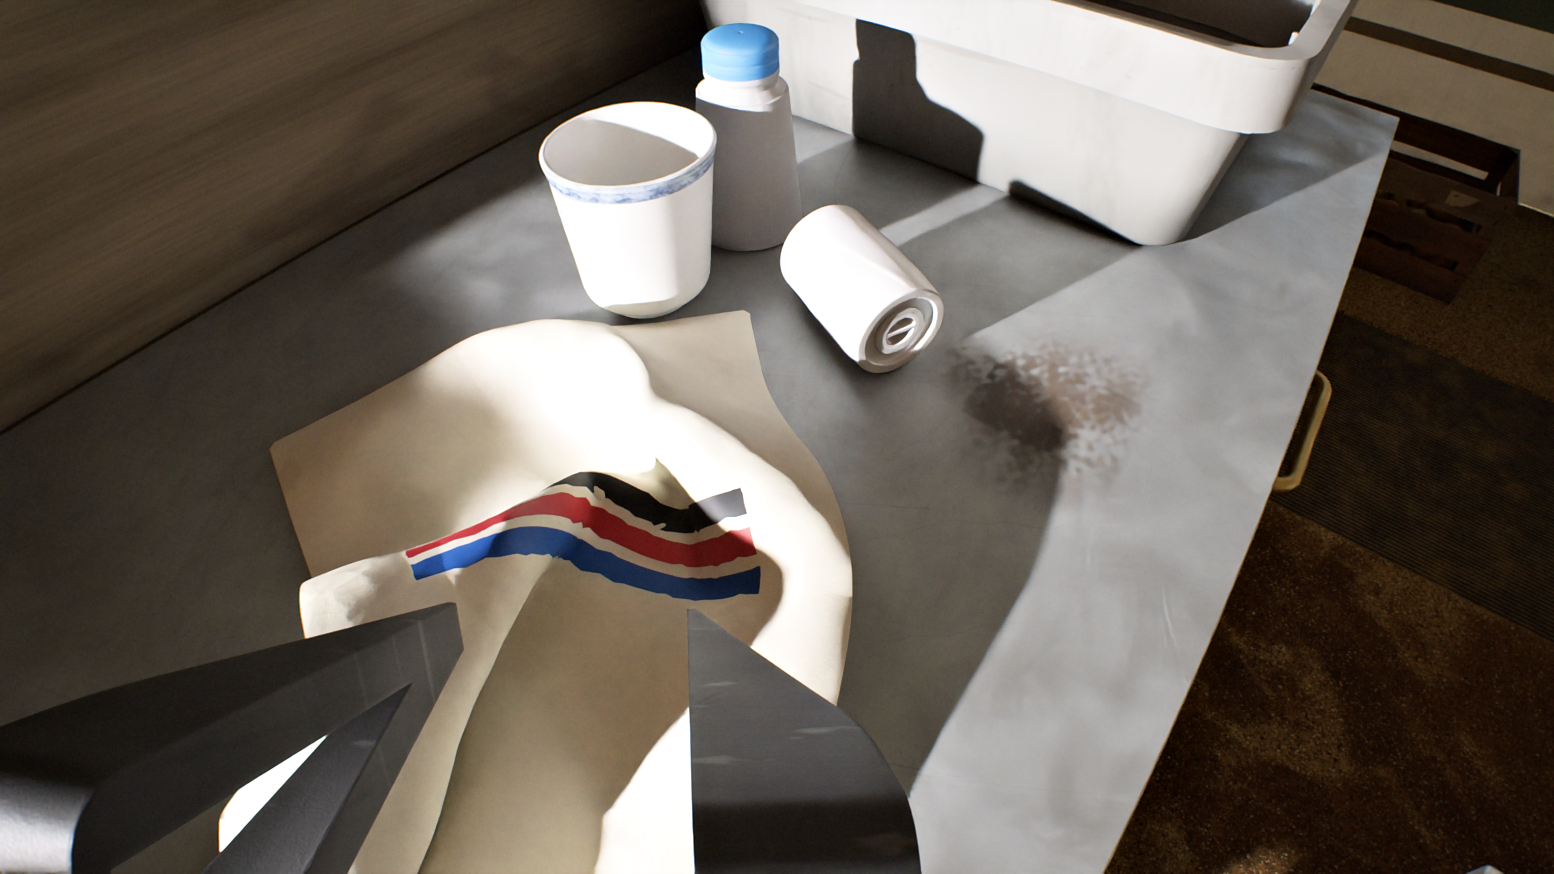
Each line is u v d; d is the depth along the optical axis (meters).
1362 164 0.514
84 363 0.375
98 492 0.328
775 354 0.383
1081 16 0.355
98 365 0.381
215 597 0.293
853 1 0.426
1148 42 0.343
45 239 0.338
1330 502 1.297
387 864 0.201
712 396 0.327
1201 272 0.427
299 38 0.394
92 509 0.322
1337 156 0.521
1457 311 1.646
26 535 0.312
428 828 0.211
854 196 0.477
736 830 0.066
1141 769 0.247
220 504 0.324
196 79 0.362
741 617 0.264
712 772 0.075
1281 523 1.268
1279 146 0.528
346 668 0.105
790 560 0.268
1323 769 0.990
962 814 0.240
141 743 0.073
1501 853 0.900
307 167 0.430
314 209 0.445
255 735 0.086
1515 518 1.261
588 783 0.245
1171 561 0.301
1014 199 0.475
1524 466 1.340
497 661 0.275
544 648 0.279
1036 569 0.301
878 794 0.069
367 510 0.318
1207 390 0.364
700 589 0.290
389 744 0.116
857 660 0.277
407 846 0.205
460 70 0.481
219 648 0.278
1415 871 0.894
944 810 0.241
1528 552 1.211
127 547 0.308
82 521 0.317
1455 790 0.958
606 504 0.304
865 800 0.069
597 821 0.237
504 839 0.224
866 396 0.364
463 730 0.226
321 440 0.338
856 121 0.510
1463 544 1.228
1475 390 1.478
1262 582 1.193
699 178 0.347
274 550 0.308
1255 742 1.021
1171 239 0.432
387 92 0.449
